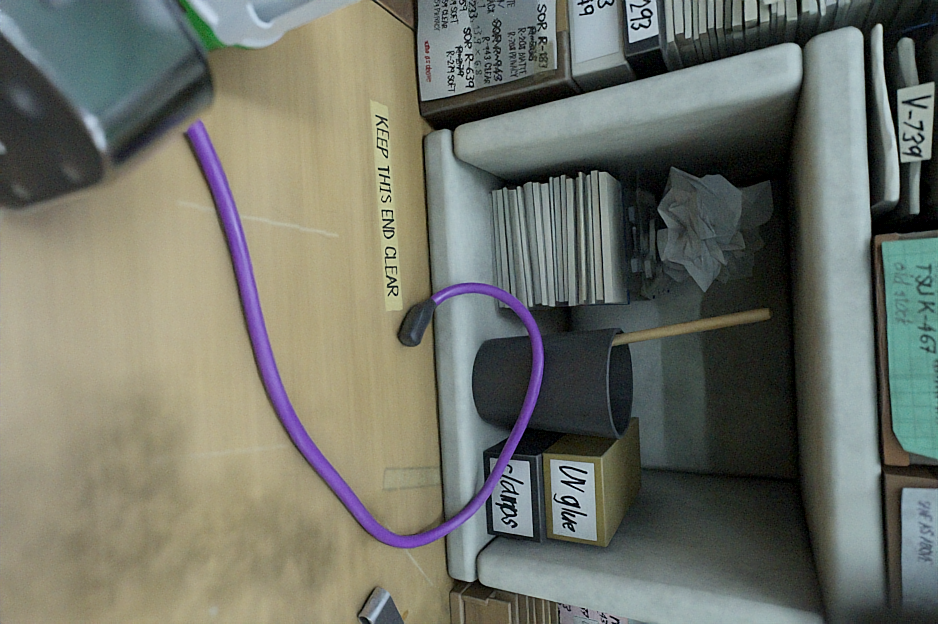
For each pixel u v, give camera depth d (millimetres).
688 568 325
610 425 327
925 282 238
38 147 129
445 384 369
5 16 104
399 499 334
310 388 273
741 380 474
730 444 480
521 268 393
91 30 117
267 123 255
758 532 368
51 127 122
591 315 539
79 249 181
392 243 338
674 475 499
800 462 434
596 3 312
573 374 332
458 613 376
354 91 312
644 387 516
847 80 251
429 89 363
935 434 239
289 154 266
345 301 299
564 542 372
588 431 342
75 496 177
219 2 188
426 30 362
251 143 246
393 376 334
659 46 291
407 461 343
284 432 257
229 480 229
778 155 391
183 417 212
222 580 224
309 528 268
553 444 385
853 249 252
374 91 329
